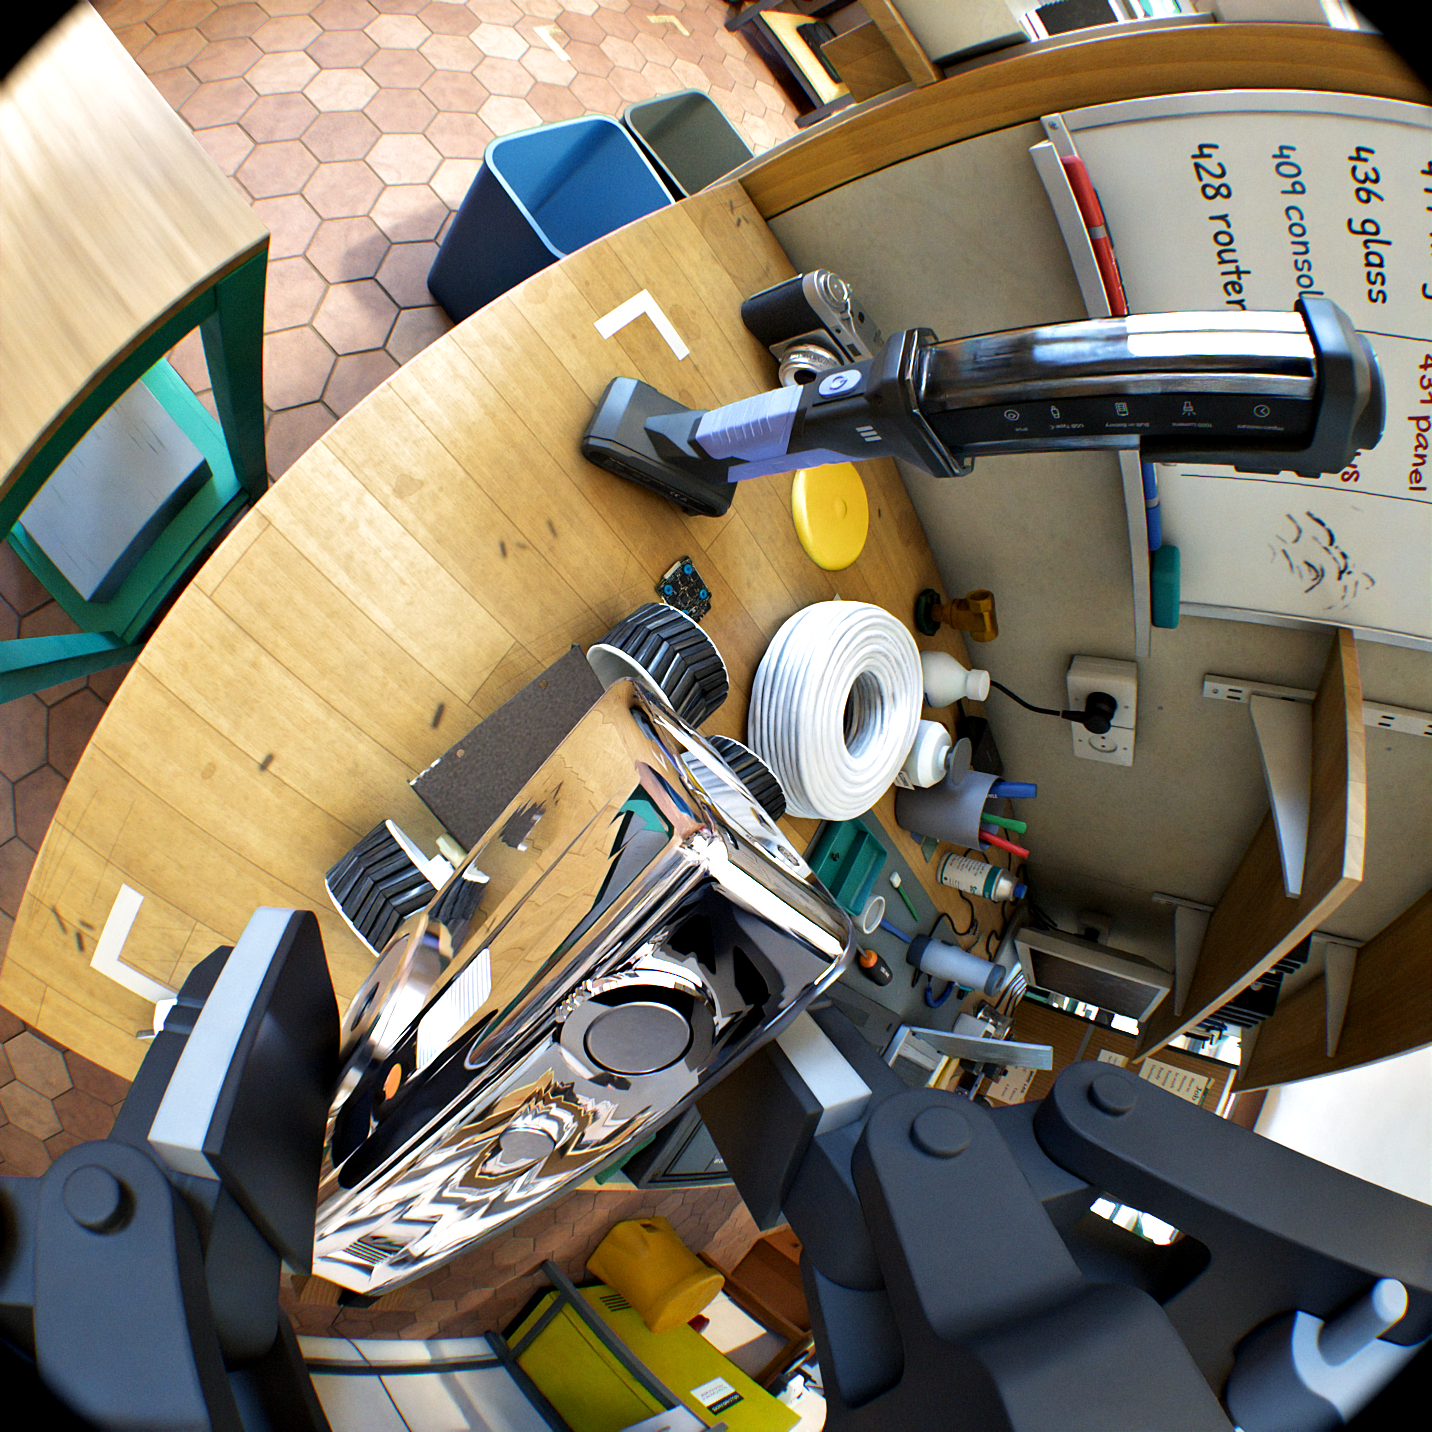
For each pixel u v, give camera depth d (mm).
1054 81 148
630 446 275
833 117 264
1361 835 208
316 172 562
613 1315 1276
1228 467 280
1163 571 348
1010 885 635
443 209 764
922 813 557
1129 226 199
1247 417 106
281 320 637
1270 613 334
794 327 331
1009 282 293
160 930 162
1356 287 112
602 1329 1054
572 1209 1376
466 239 646
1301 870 296
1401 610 221
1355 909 478
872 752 438
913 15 153
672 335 309
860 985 607
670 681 266
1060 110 164
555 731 243
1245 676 413
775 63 1213
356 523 213
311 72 432
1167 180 156
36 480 127
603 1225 1487
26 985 103
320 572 206
